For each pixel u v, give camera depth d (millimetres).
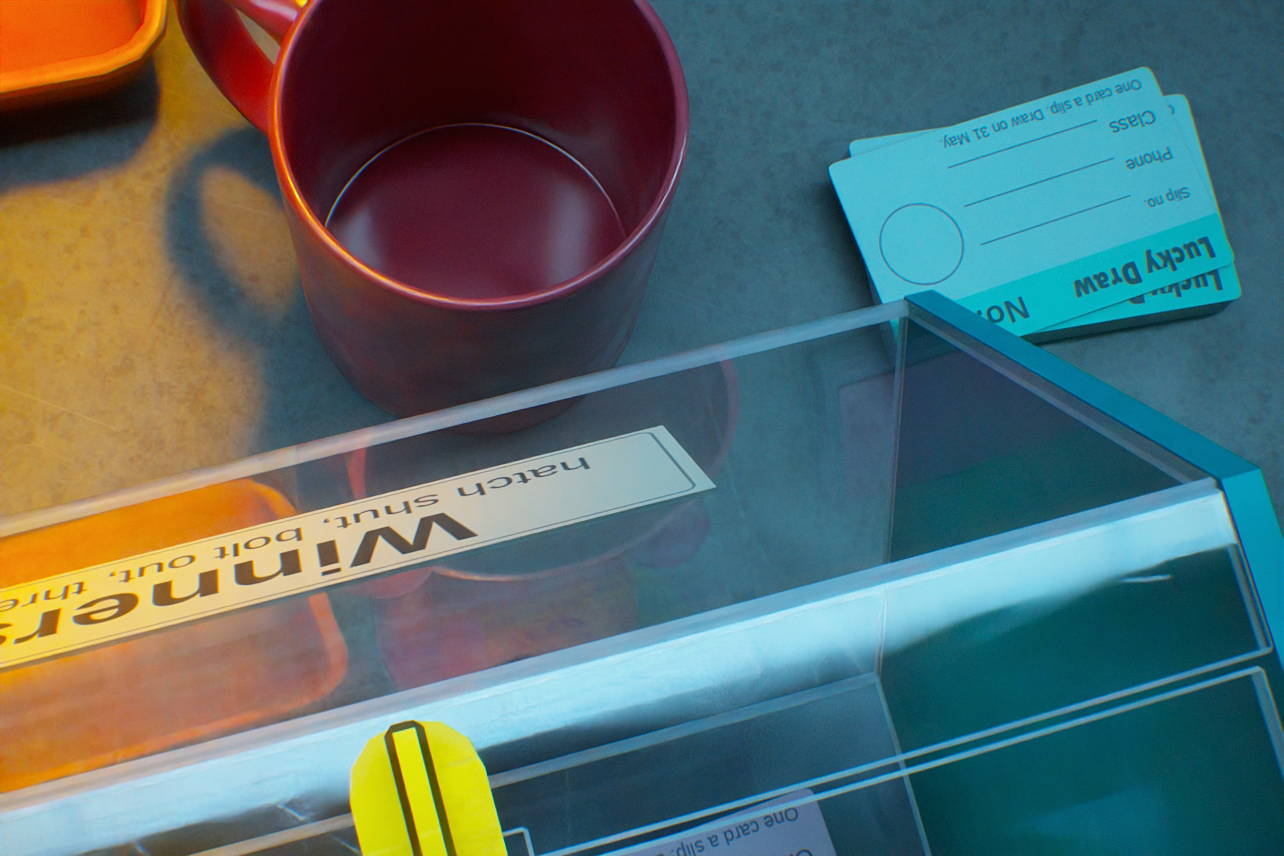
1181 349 470
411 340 377
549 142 462
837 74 477
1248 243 478
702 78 473
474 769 192
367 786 191
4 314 441
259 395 443
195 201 452
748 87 474
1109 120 470
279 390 444
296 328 448
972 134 465
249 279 449
